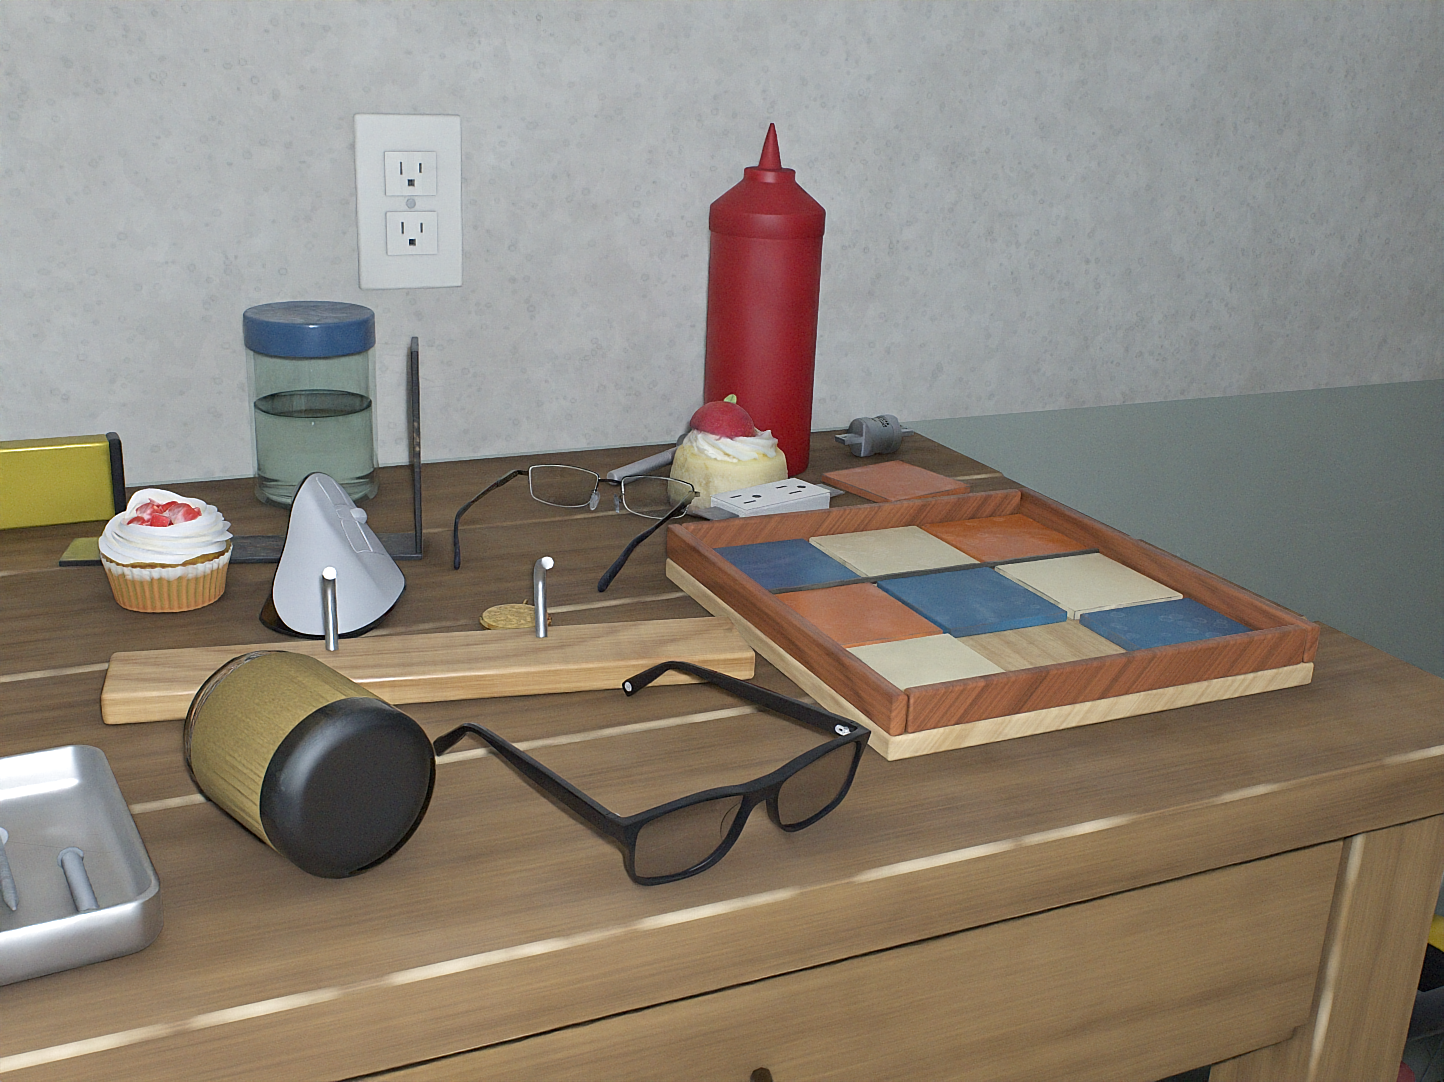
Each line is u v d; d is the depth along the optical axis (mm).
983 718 697
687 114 1102
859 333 1220
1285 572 1511
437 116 1022
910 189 1198
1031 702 706
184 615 807
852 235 1189
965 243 1235
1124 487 1388
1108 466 1372
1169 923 720
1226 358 1391
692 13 1080
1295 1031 806
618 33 1062
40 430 984
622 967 555
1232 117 1309
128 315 985
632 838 556
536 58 1044
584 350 1125
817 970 635
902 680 722
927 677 727
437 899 562
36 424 982
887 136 1175
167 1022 489
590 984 552
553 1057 592
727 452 988
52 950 503
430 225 1041
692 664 701
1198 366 1380
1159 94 1270
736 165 1130
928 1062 681
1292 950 767
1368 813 711
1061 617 816
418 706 715
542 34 1040
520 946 537
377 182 1019
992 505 969
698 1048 621
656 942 558
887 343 1234
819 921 589
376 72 1002
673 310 1145
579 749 681
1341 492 1509
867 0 1133
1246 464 1443
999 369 1288
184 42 949
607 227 1103
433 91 1022
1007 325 1278
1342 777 695
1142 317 1336
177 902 553
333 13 980
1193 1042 756
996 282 1260
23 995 499
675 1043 615
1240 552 1476
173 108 958
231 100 971
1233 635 757
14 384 969
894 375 1246
